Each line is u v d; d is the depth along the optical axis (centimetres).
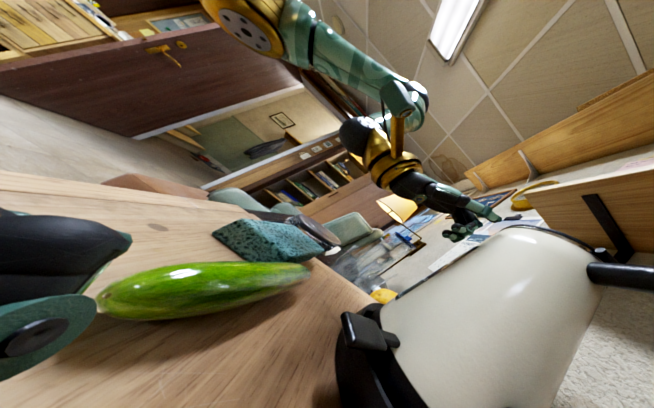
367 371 9.9
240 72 178.0
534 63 93.9
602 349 21.8
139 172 145.8
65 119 137.2
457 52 110.3
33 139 103.9
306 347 10.7
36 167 91.7
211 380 6.5
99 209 9.0
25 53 119.1
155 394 5.4
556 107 102.7
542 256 14.5
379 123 20.6
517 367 10.2
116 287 5.4
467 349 10.6
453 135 175.1
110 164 130.4
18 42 117.0
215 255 11.9
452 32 99.6
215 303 7.2
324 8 155.8
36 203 7.3
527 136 127.3
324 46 24.4
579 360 22.1
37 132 109.8
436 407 9.1
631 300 24.7
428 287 15.5
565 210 33.3
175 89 161.9
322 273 21.7
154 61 137.4
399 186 19.5
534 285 12.9
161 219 11.2
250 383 7.3
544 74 94.7
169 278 6.1
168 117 181.2
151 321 6.7
